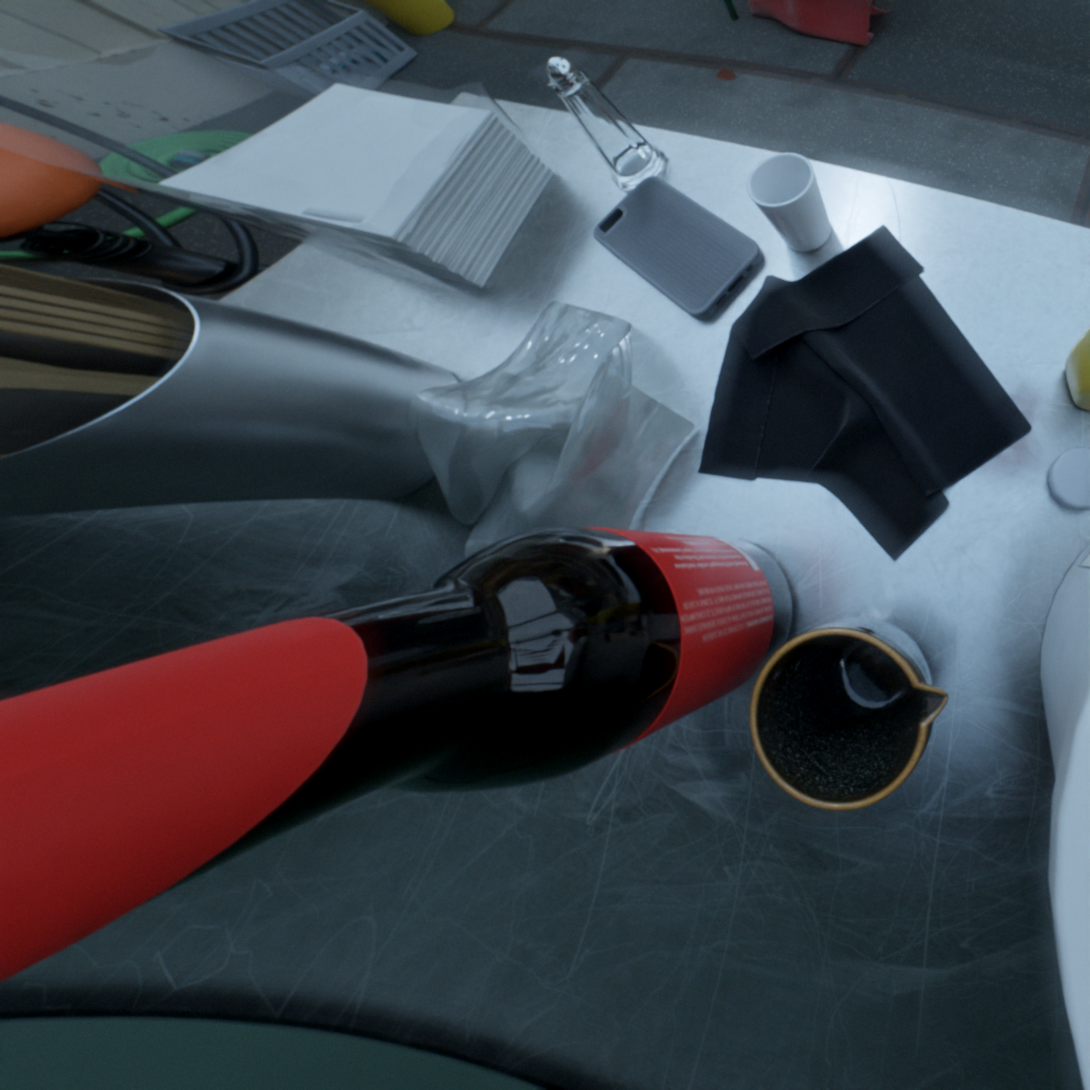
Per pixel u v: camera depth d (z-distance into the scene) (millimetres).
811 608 273
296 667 77
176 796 68
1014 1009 201
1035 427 316
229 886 214
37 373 212
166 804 68
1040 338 338
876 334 334
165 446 190
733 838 224
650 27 1805
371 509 274
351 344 243
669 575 169
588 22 1829
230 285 1087
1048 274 356
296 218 280
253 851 217
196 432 193
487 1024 196
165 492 200
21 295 175
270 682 74
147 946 210
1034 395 323
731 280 335
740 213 368
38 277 192
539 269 346
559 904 208
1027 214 374
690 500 291
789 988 200
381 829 218
